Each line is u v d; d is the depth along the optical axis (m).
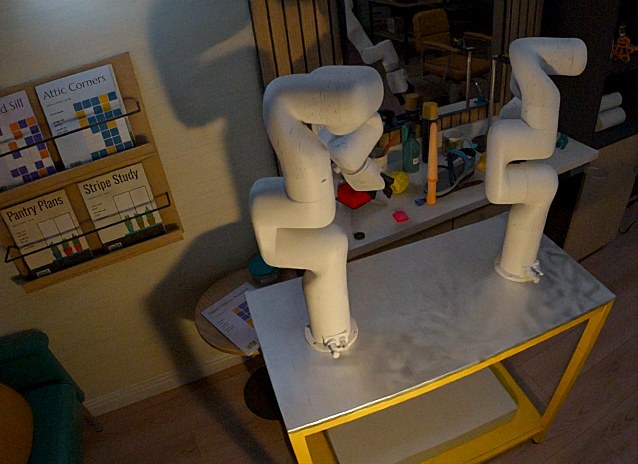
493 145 0.927
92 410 1.744
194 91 1.284
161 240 1.402
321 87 0.675
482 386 1.464
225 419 1.733
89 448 1.640
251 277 1.627
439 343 0.970
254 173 1.521
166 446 1.641
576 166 1.618
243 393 1.834
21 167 1.120
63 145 1.143
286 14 1.250
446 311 1.045
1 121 1.052
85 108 1.132
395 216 1.410
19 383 1.397
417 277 1.153
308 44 1.330
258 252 1.705
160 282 1.583
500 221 1.306
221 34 1.227
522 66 0.859
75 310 1.483
